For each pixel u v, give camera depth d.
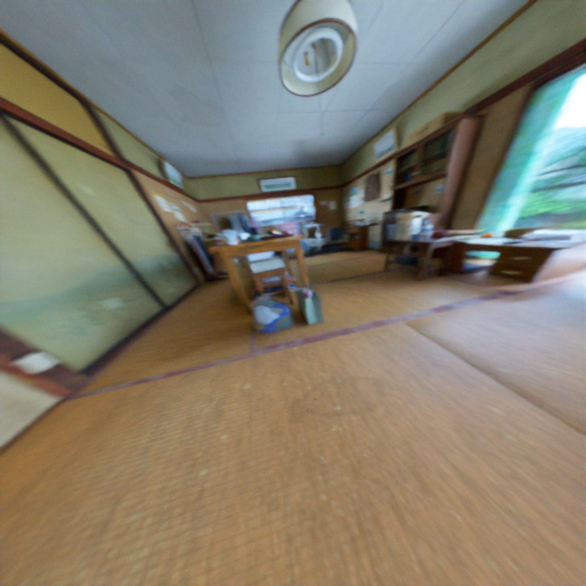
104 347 0.964
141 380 0.753
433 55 1.406
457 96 1.592
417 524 0.314
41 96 1.031
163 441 0.505
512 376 0.554
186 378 0.731
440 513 0.322
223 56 1.193
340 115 2.022
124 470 0.450
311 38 0.811
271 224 4.129
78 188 1.077
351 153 3.190
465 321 0.849
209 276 2.395
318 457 0.424
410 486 0.359
